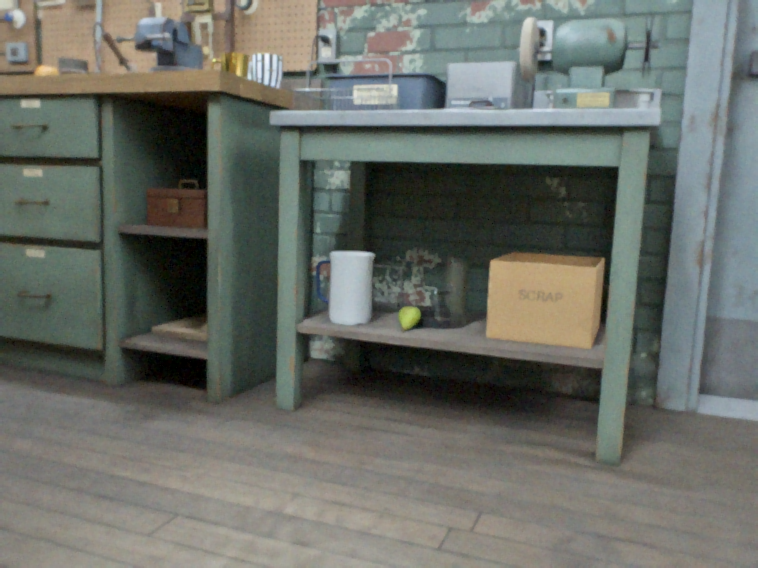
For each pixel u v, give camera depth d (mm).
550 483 1465
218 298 1873
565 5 2006
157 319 2190
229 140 1853
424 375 2299
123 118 1974
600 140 1516
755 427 1887
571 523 1288
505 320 1741
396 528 1243
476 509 1330
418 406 1961
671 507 1371
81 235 1994
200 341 2055
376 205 2290
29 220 2060
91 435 1642
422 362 2296
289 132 1776
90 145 1944
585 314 1668
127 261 2039
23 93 1992
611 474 1525
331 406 1931
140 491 1353
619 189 1505
